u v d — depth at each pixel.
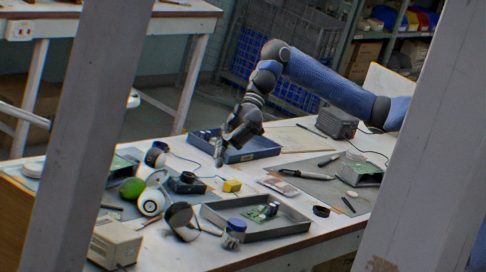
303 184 4.046
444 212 1.252
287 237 3.567
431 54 1.235
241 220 3.350
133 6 2.251
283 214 3.718
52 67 6.279
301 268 3.691
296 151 4.350
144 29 2.311
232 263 3.265
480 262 2.772
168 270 3.090
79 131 2.320
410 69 9.116
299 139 4.492
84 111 2.306
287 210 3.708
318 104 7.262
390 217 1.287
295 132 4.557
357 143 4.710
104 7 2.243
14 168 3.363
